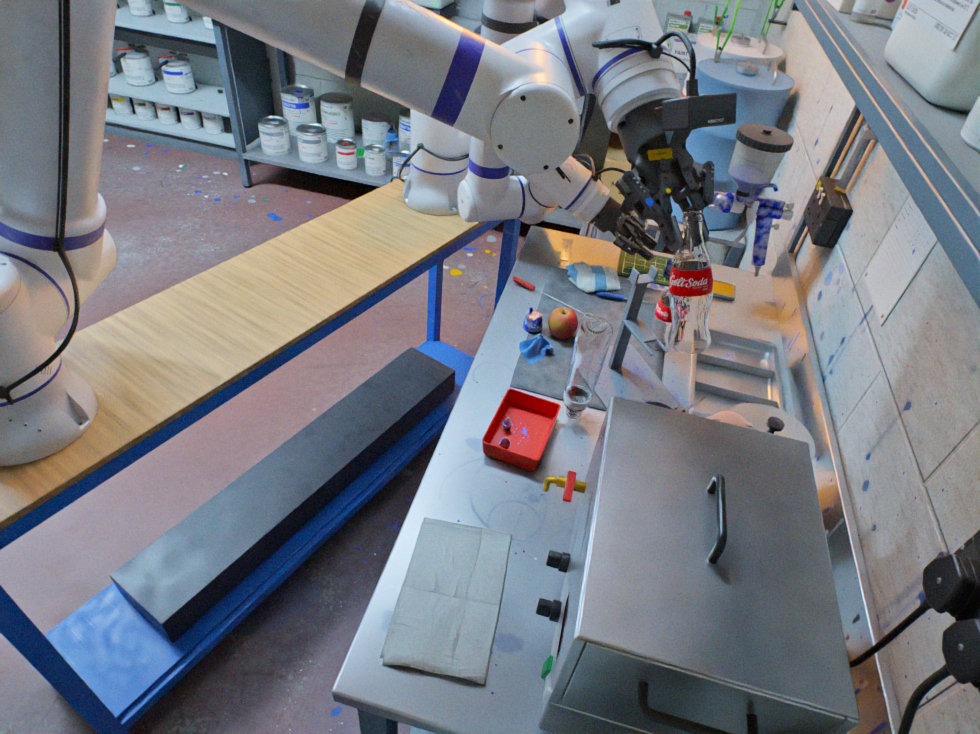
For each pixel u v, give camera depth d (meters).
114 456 1.009
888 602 0.772
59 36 0.713
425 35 0.626
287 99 3.434
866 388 0.960
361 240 1.552
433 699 0.733
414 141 1.598
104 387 1.104
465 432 1.053
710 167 0.763
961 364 0.741
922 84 0.621
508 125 0.661
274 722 1.496
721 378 1.218
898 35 0.693
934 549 0.709
